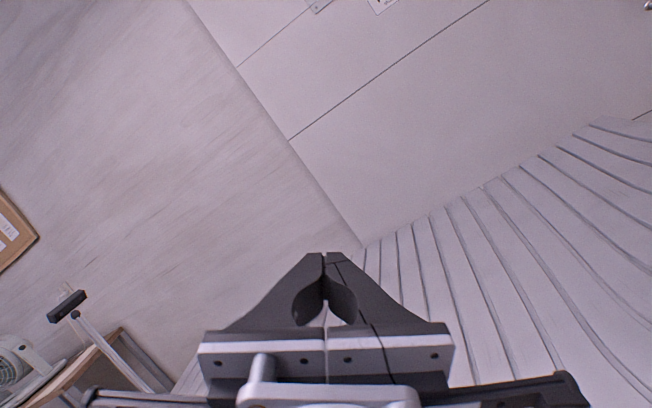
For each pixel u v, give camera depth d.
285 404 0.100
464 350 0.534
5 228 1.423
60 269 1.460
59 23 1.111
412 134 1.027
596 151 0.750
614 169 0.654
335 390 0.102
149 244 1.339
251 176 1.190
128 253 1.368
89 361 1.277
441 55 0.949
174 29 1.070
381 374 0.120
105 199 1.304
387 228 1.132
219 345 0.118
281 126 1.075
